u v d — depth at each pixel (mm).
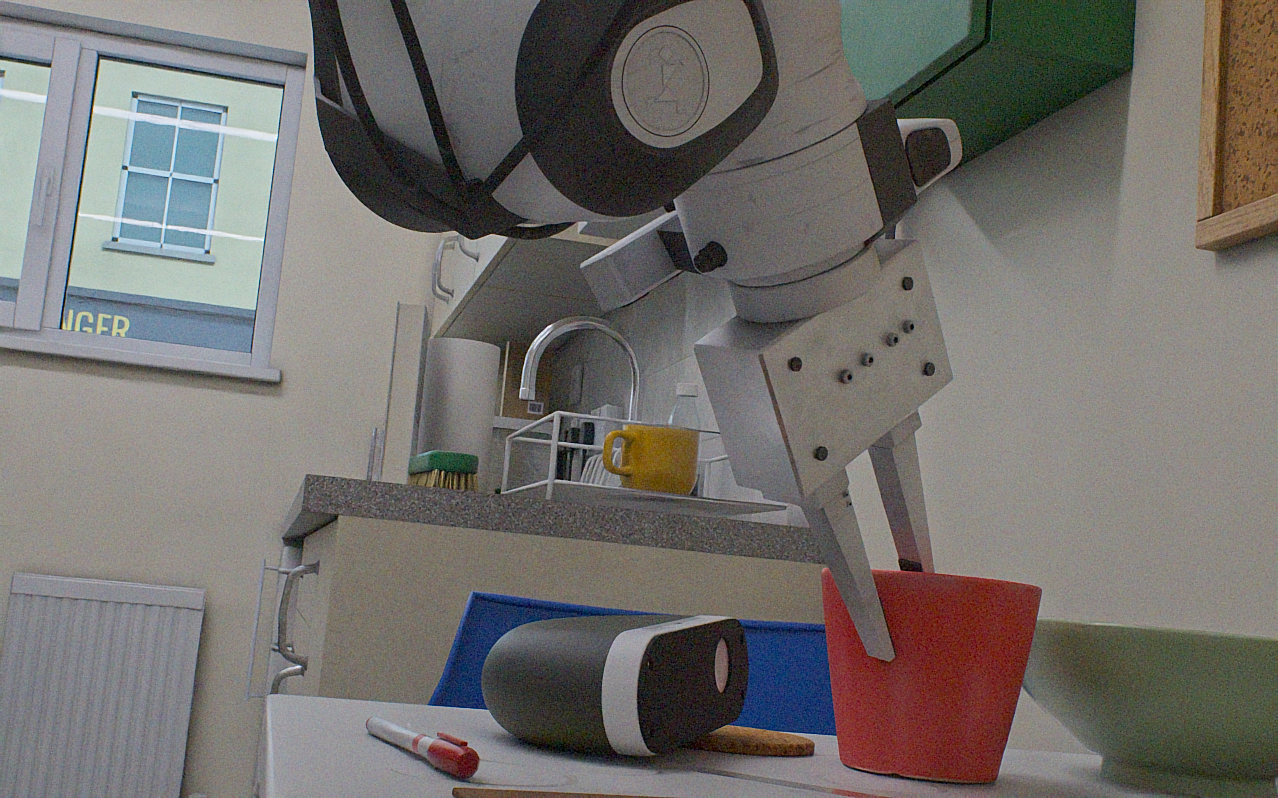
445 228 606
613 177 502
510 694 669
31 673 3362
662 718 658
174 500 3565
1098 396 1205
